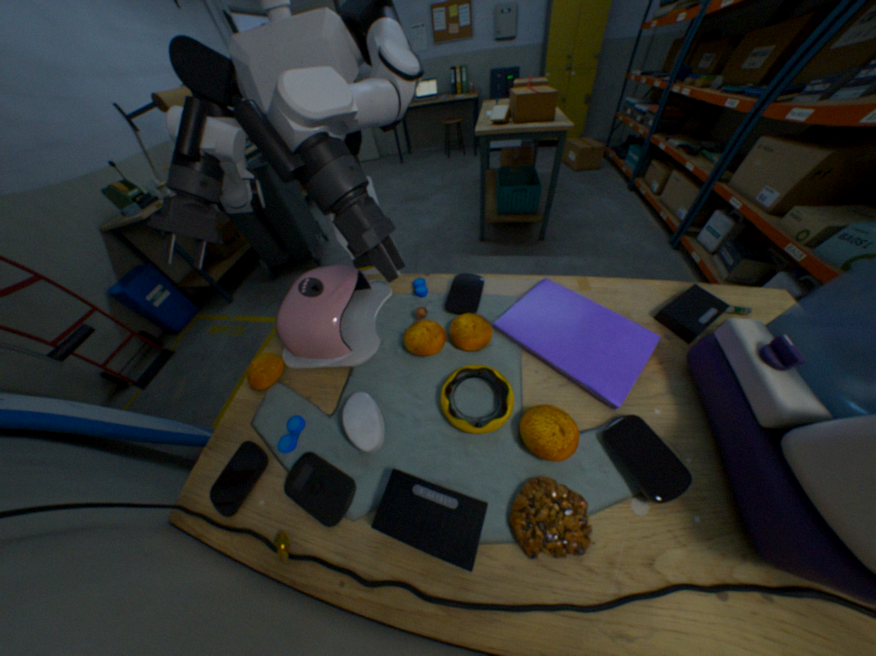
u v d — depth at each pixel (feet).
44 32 4.012
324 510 0.931
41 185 3.975
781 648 0.543
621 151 8.198
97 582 0.506
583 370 1.130
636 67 8.225
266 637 0.518
